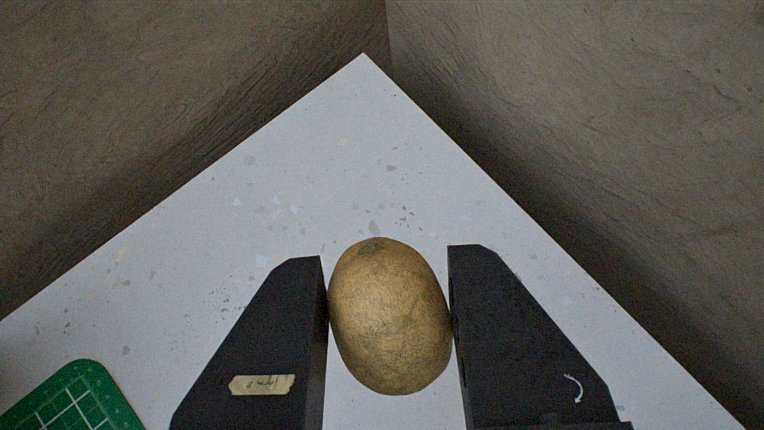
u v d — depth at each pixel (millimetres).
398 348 191
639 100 385
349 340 195
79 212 521
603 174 476
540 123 503
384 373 194
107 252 508
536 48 439
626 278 559
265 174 522
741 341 471
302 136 532
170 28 444
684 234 440
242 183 521
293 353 175
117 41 422
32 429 459
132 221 578
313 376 176
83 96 437
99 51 419
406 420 444
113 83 446
